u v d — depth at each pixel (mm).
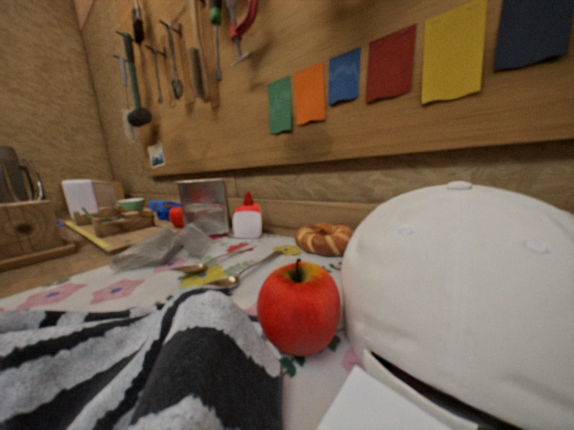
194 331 88
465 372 88
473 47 256
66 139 1122
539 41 225
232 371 92
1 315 116
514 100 246
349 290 144
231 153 566
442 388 93
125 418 98
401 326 105
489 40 248
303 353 135
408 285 107
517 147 264
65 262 358
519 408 80
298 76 403
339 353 147
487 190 131
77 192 686
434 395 117
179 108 675
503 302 85
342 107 366
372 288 122
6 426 92
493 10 242
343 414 84
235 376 93
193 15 490
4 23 935
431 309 97
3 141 954
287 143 450
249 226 421
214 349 85
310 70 386
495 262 92
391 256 119
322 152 405
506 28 238
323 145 401
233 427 81
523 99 241
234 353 96
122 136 1078
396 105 317
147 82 768
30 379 99
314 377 132
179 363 77
